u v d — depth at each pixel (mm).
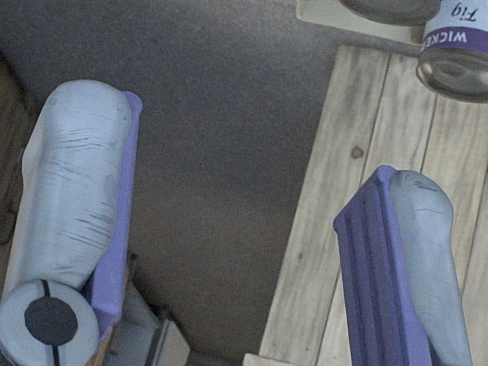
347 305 156
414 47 2698
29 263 123
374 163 2644
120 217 131
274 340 2497
